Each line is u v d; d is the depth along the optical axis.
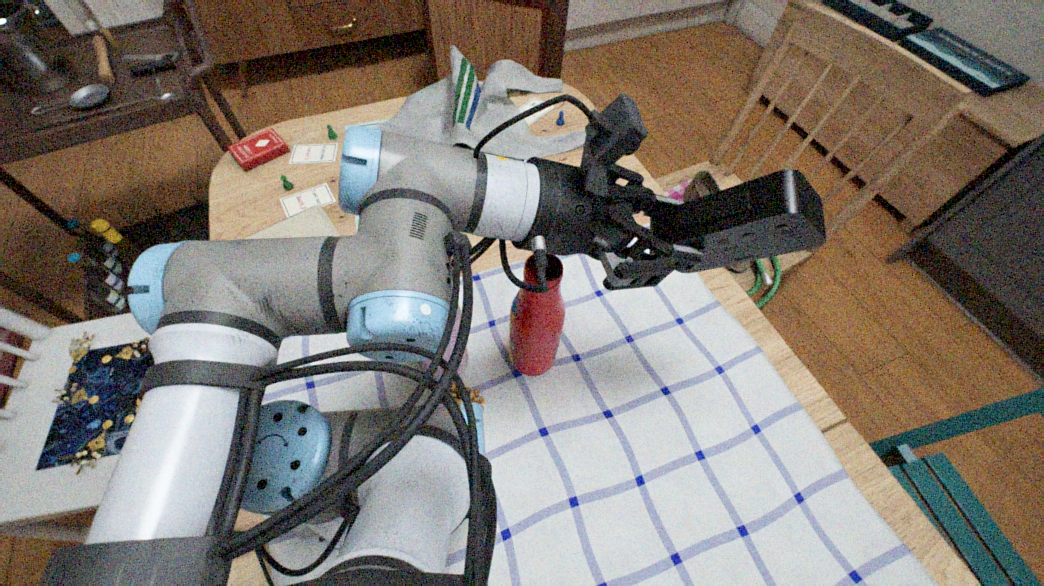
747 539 0.509
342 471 0.185
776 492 0.537
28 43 0.927
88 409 0.856
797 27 0.983
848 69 0.939
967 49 1.609
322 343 0.633
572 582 0.482
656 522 0.516
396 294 0.240
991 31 1.648
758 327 0.664
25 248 1.630
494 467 0.546
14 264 1.590
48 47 0.963
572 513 0.519
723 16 2.680
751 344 0.647
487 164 0.313
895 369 1.437
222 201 0.784
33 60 0.945
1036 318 1.337
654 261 0.352
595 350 0.637
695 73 2.369
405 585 0.196
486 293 0.687
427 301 0.247
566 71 2.353
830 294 1.595
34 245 1.639
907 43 1.650
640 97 2.238
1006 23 1.606
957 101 0.791
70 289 1.537
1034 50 1.561
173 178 1.847
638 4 2.332
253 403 0.225
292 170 0.832
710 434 0.574
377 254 0.253
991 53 1.666
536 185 0.322
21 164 1.874
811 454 0.562
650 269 0.345
